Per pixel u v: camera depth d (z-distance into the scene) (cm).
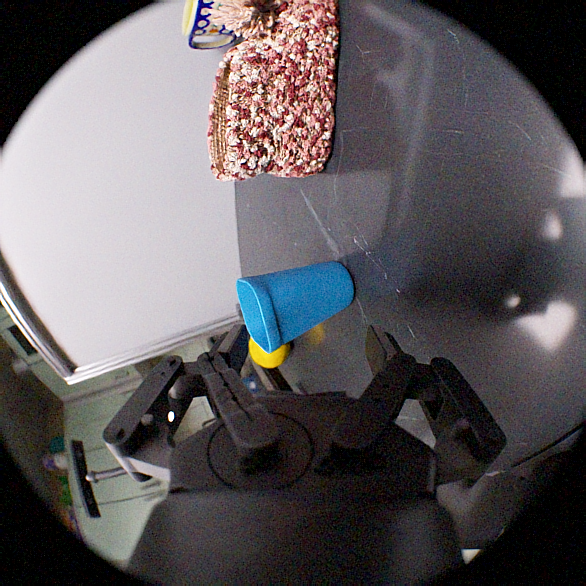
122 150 28.6
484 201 9.8
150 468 5.6
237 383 8.3
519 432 9.5
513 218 8.5
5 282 23.7
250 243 45.6
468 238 11.5
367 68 11.8
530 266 8.3
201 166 38.3
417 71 9.1
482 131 8.0
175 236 43.9
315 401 8.1
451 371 8.7
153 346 53.9
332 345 30.1
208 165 38.8
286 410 7.7
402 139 12.8
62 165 23.2
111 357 49.5
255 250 44.3
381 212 17.1
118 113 24.2
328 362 32.5
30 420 82.3
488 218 9.9
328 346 31.1
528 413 9.0
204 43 21.2
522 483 8.0
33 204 22.9
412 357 10.2
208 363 10.3
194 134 33.8
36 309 32.0
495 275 10.5
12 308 26.1
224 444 6.2
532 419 8.6
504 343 10.7
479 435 5.2
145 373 129.1
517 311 9.6
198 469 5.2
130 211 35.8
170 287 49.9
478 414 6.0
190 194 40.5
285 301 18.7
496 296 10.8
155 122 28.8
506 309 10.3
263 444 5.4
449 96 8.5
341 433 5.7
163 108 27.9
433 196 12.7
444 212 12.4
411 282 16.7
